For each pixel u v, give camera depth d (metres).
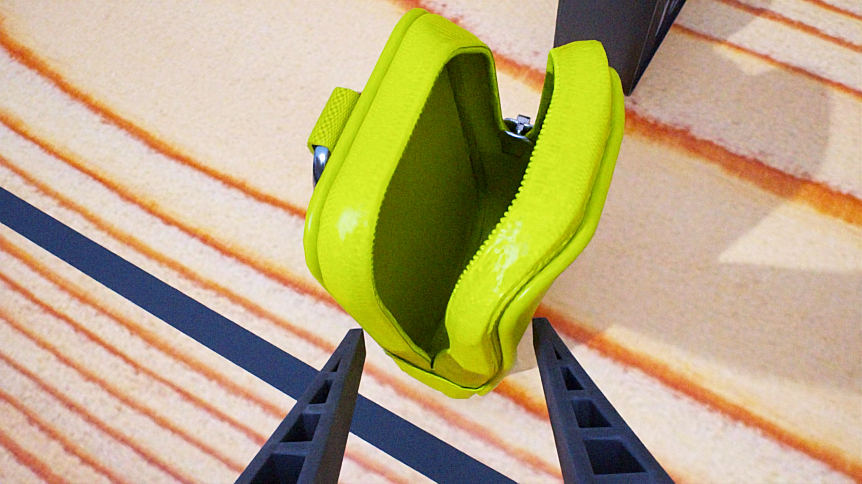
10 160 0.302
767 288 0.244
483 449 0.232
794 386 0.229
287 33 0.314
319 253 0.137
